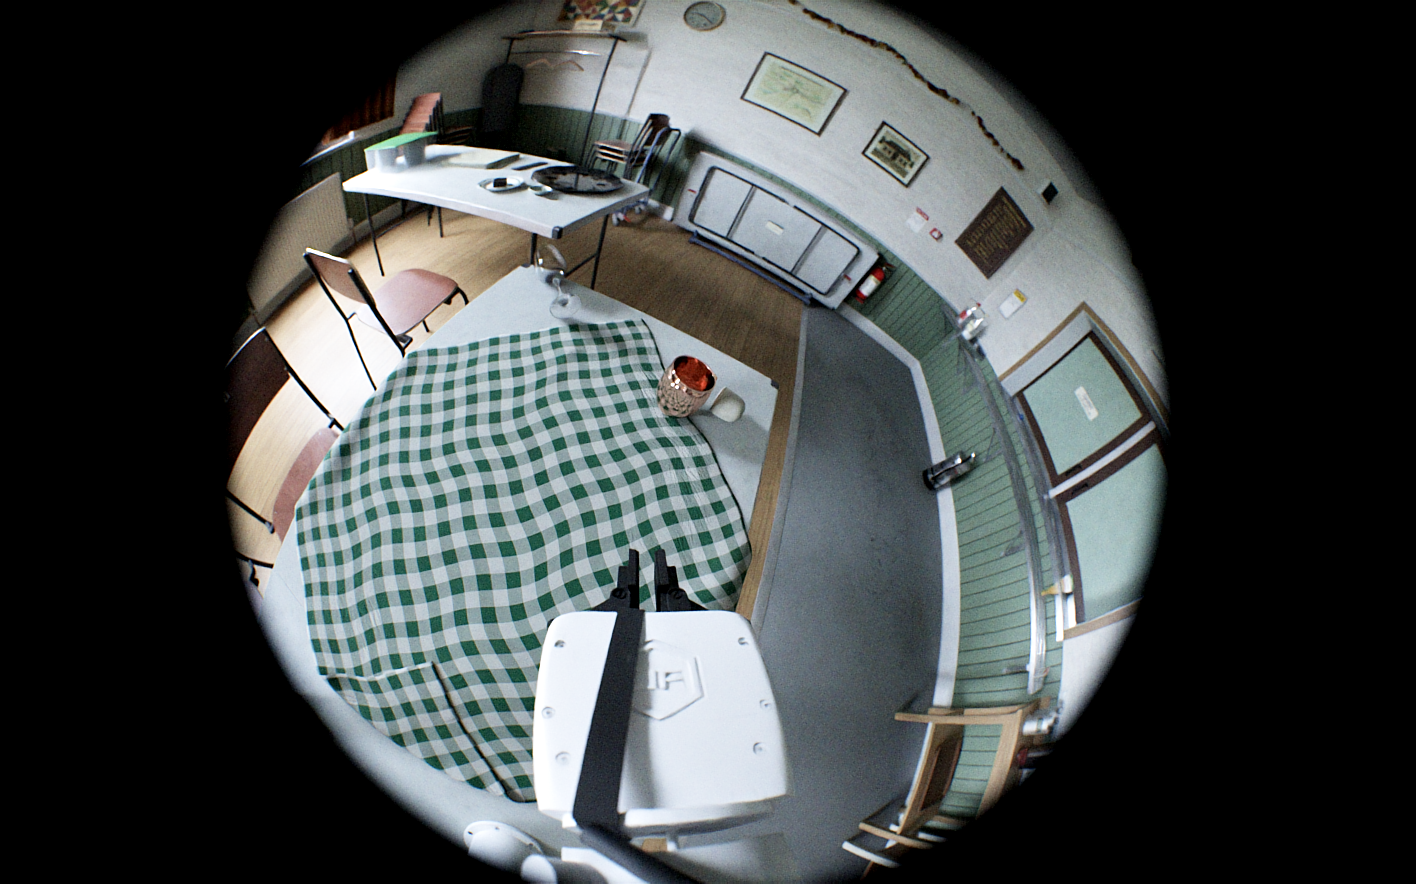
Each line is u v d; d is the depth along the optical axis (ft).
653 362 2.166
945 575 5.538
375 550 0.944
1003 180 3.977
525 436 1.574
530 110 6.045
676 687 0.319
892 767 2.854
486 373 1.650
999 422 5.019
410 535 1.075
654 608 1.387
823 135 5.569
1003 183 4.046
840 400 7.065
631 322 2.294
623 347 2.140
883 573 5.007
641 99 5.759
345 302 3.441
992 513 5.034
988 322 6.783
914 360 9.966
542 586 1.250
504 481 1.415
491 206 2.568
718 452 1.991
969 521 5.610
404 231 4.884
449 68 2.560
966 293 7.271
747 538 1.755
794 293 8.818
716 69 4.673
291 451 2.063
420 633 0.880
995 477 5.313
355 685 0.535
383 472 1.126
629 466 1.723
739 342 6.671
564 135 6.913
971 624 4.200
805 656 3.755
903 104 3.889
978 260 6.243
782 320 7.909
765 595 4.068
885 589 4.840
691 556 1.592
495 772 0.657
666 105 5.856
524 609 1.162
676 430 1.955
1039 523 3.694
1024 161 3.067
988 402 5.224
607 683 0.296
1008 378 5.692
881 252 7.654
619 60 4.632
